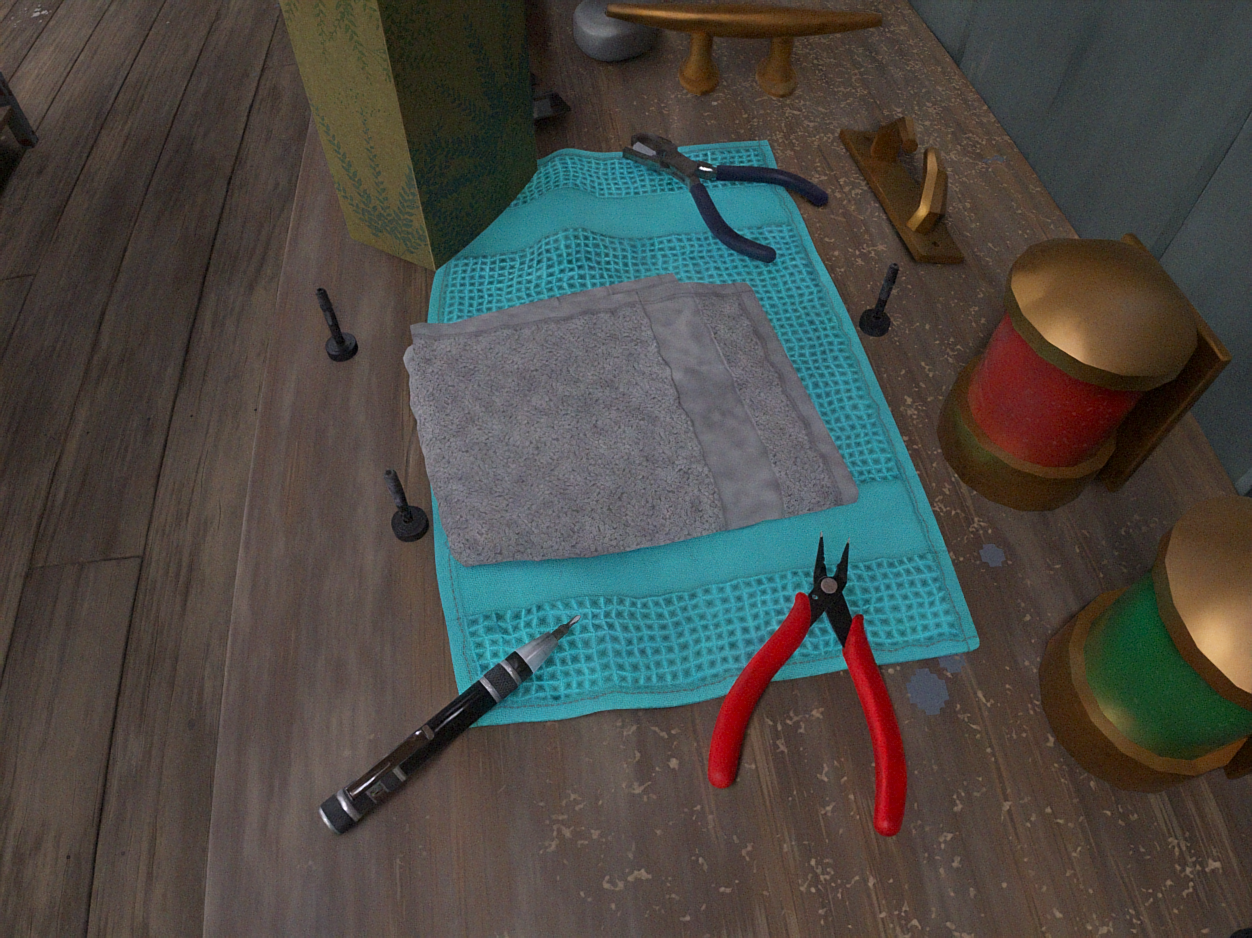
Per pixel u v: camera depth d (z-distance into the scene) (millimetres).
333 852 309
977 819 316
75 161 1994
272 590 371
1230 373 402
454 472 380
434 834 314
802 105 587
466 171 460
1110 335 307
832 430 418
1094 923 292
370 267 489
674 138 561
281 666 351
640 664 344
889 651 352
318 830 313
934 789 322
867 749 332
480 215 491
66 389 1557
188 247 1784
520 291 470
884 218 515
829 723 338
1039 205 527
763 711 341
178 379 1568
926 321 465
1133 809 316
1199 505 273
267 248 1775
